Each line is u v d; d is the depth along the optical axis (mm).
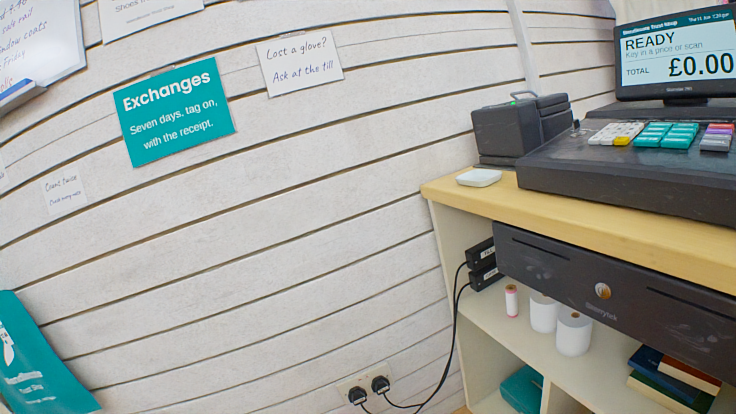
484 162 648
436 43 632
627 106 445
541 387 728
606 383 352
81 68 382
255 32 500
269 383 603
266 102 529
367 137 607
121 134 440
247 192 540
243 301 562
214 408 562
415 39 613
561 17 774
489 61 689
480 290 702
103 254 458
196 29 461
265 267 570
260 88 523
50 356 374
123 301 472
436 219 664
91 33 383
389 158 643
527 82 739
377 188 630
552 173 375
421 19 611
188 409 539
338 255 620
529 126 525
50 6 324
